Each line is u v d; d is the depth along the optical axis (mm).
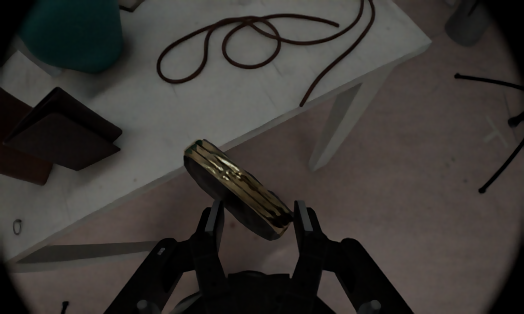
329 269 140
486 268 843
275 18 343
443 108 1055
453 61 1123
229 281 114
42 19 217
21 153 256
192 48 339
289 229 964
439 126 1033
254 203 147
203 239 139
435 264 875
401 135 1036
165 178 297
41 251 433
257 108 303
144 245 844
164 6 371
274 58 322
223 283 106
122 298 101
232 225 987
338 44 321
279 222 156
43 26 223
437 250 889
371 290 106
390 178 987
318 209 977
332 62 308
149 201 1044
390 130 1046
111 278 961
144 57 343
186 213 1016
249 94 310
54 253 464
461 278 847
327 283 895
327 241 138
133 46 352
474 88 1072
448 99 1066
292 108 299
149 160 295
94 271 974
